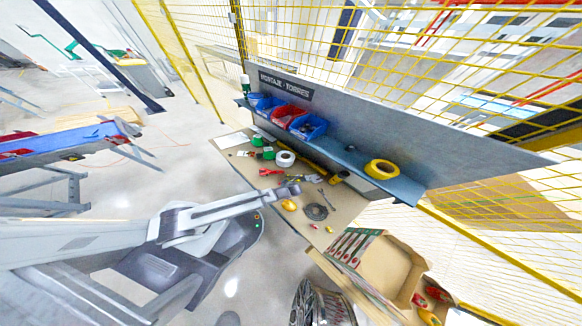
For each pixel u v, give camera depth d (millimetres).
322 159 936
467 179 429
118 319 241
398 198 493
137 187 1702
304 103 713
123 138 1265
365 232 968
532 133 325
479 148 366
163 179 1802
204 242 545
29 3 3072
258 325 989
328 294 922
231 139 1202
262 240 1368
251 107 923
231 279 1154
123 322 239
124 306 268
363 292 1027
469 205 1411
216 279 520
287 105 776
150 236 418
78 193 1539
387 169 563
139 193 1648
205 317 1002
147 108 3045
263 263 1240
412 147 482
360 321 1027
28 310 242
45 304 248
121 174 1823
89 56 4068
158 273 466
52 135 1188
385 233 830
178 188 1722
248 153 1069
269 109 872
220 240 1156
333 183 897
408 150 498
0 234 234
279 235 1407
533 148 342
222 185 1785
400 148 514
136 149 1652
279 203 812
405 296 677
